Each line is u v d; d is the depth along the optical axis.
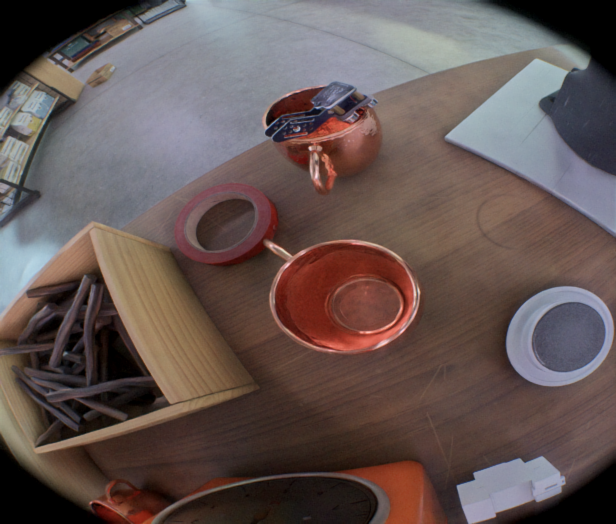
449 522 0.204
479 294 0.269
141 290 0.257
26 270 1.549
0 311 1.587
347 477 0.214
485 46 1.129
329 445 0.266
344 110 0.226
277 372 0.297
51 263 0.262
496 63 0.319
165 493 0.289
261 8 1.793
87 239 0.263
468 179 0.295
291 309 0.255
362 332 0.286
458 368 0.258
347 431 0.267
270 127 0.235
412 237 0.296
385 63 1.231
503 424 0.231
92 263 0.299
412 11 1.341
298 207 0.333
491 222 0.280
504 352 0.250
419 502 0.154
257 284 0.324
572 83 0.197
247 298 0.323
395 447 0.251
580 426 0.205
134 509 0.218
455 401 0.250
